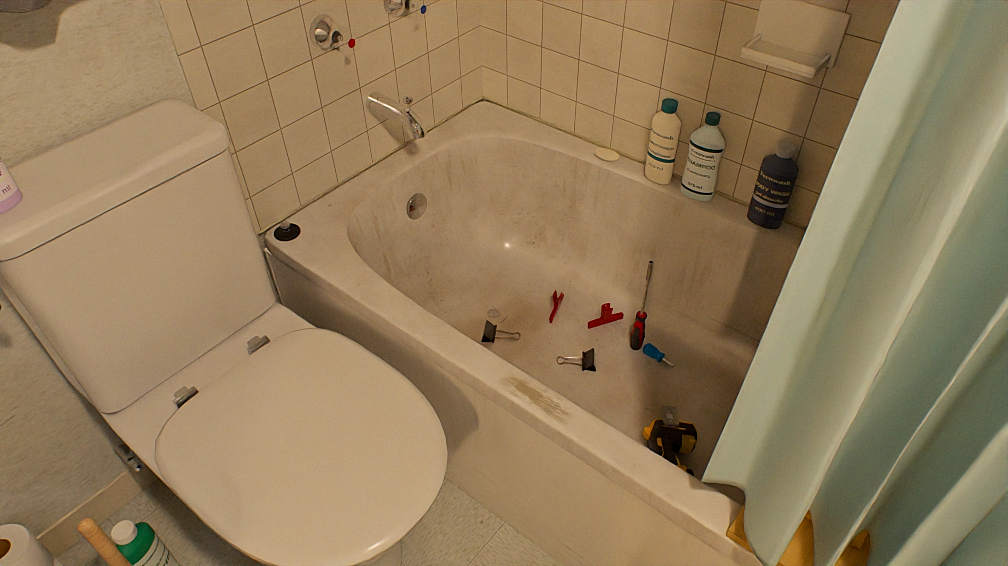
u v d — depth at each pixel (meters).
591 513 1.227
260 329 1.355
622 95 1.616
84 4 1.053
